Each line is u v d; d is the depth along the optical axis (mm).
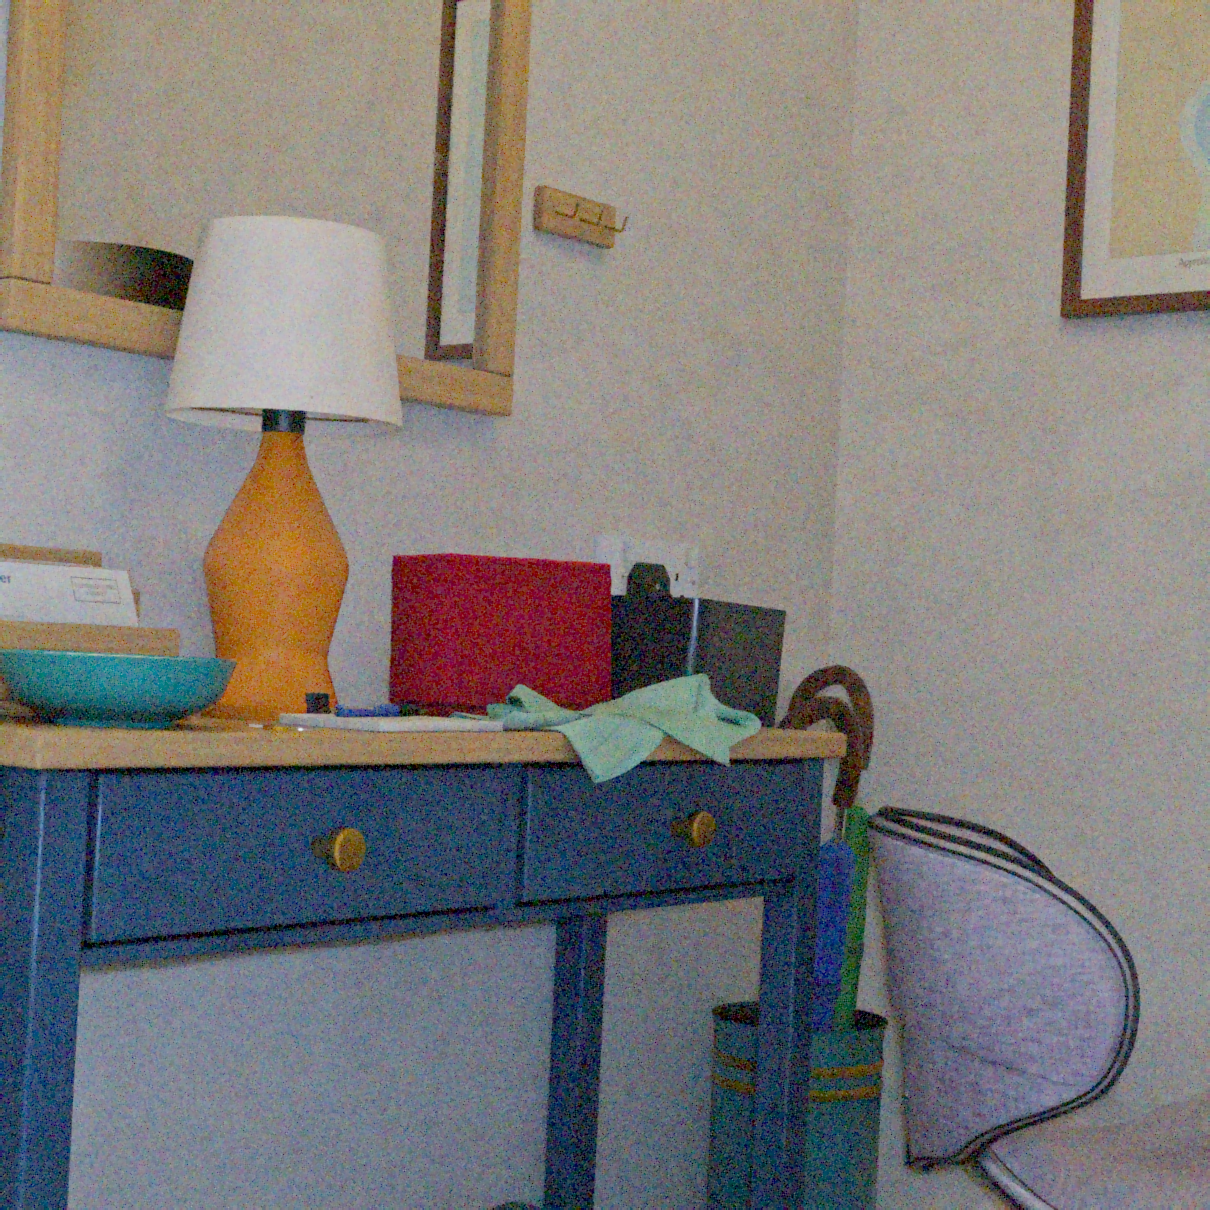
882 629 2622
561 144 2243
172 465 1849
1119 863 2414
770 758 1994
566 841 1779
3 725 1415
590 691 2008
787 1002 2057
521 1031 2227
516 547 2203
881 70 2660
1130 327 2436
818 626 2648
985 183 2562
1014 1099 1794
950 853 1847
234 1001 1919
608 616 2029
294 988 1975
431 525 2103
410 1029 2097
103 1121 1808
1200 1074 2343
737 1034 2349
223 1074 1911
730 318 2487
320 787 1559
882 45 2661
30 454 1734
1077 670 2457
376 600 2046
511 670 1923
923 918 1870
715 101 2454
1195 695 2367
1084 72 2459
